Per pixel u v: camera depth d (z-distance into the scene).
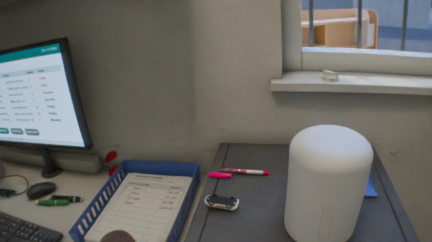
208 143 0.866
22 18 0.811
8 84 0.768
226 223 0.547
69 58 0.700
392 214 0.498
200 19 0.709
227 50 0.731
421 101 0.663
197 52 0.750
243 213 0.568
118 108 0.881
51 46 0.675
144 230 0.662
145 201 0.764
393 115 0.701
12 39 0.856
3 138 0.886
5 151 1.054
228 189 0.645
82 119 0.770
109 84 0.850
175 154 0.911
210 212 0.580
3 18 0.826
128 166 0.915
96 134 0.948
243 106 0.790
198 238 0.516
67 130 0.787
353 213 0.415
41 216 0.751
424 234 0.849
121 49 0.791
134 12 0.735
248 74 0.748
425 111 0.671
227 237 0.512
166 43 0.757
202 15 0.704
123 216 0.712
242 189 0.640
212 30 0.716
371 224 0.486
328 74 0.704
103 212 0.728
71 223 0.726
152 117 0.868
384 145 0.745
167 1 0.704
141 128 0.895
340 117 0.741
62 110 0.759
